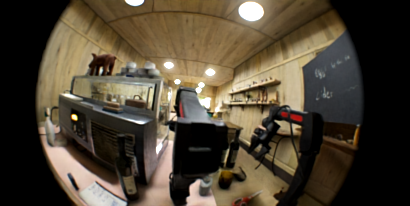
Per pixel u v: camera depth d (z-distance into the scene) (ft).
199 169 0.507
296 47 3.815
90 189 0.427
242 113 10.967
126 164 0.787
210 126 0.553
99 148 1.023
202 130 0.558
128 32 6.580
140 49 10.716
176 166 0.473
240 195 1.166
